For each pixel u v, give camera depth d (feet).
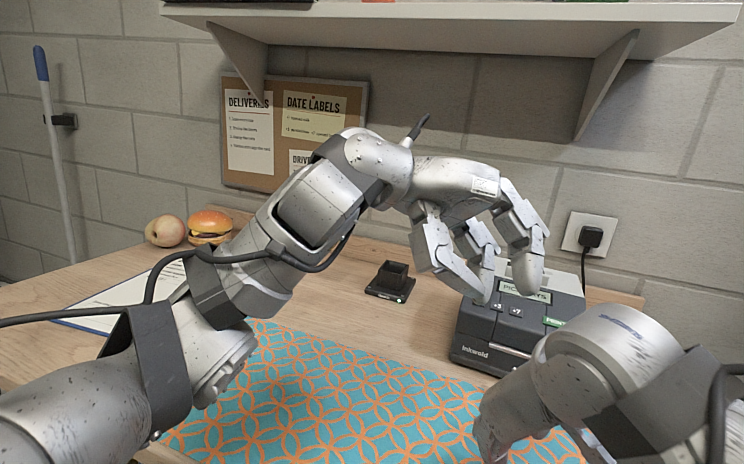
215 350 0.739
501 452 0.962
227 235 2.861
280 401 1.387
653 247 2.208
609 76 1.694
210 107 3.078
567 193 2.296
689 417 0.489
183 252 0.756
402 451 1.221
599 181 2.217
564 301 1.645
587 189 2.251
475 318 1.611
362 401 1.431
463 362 1.690
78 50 3.436
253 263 0.754
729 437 0.467
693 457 0.477
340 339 1.822
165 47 3.079
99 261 2.381
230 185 3.150
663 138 2.052
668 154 2.063
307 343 1.756
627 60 2.017
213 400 0.782
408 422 1.341
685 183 2.070
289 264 0.758
